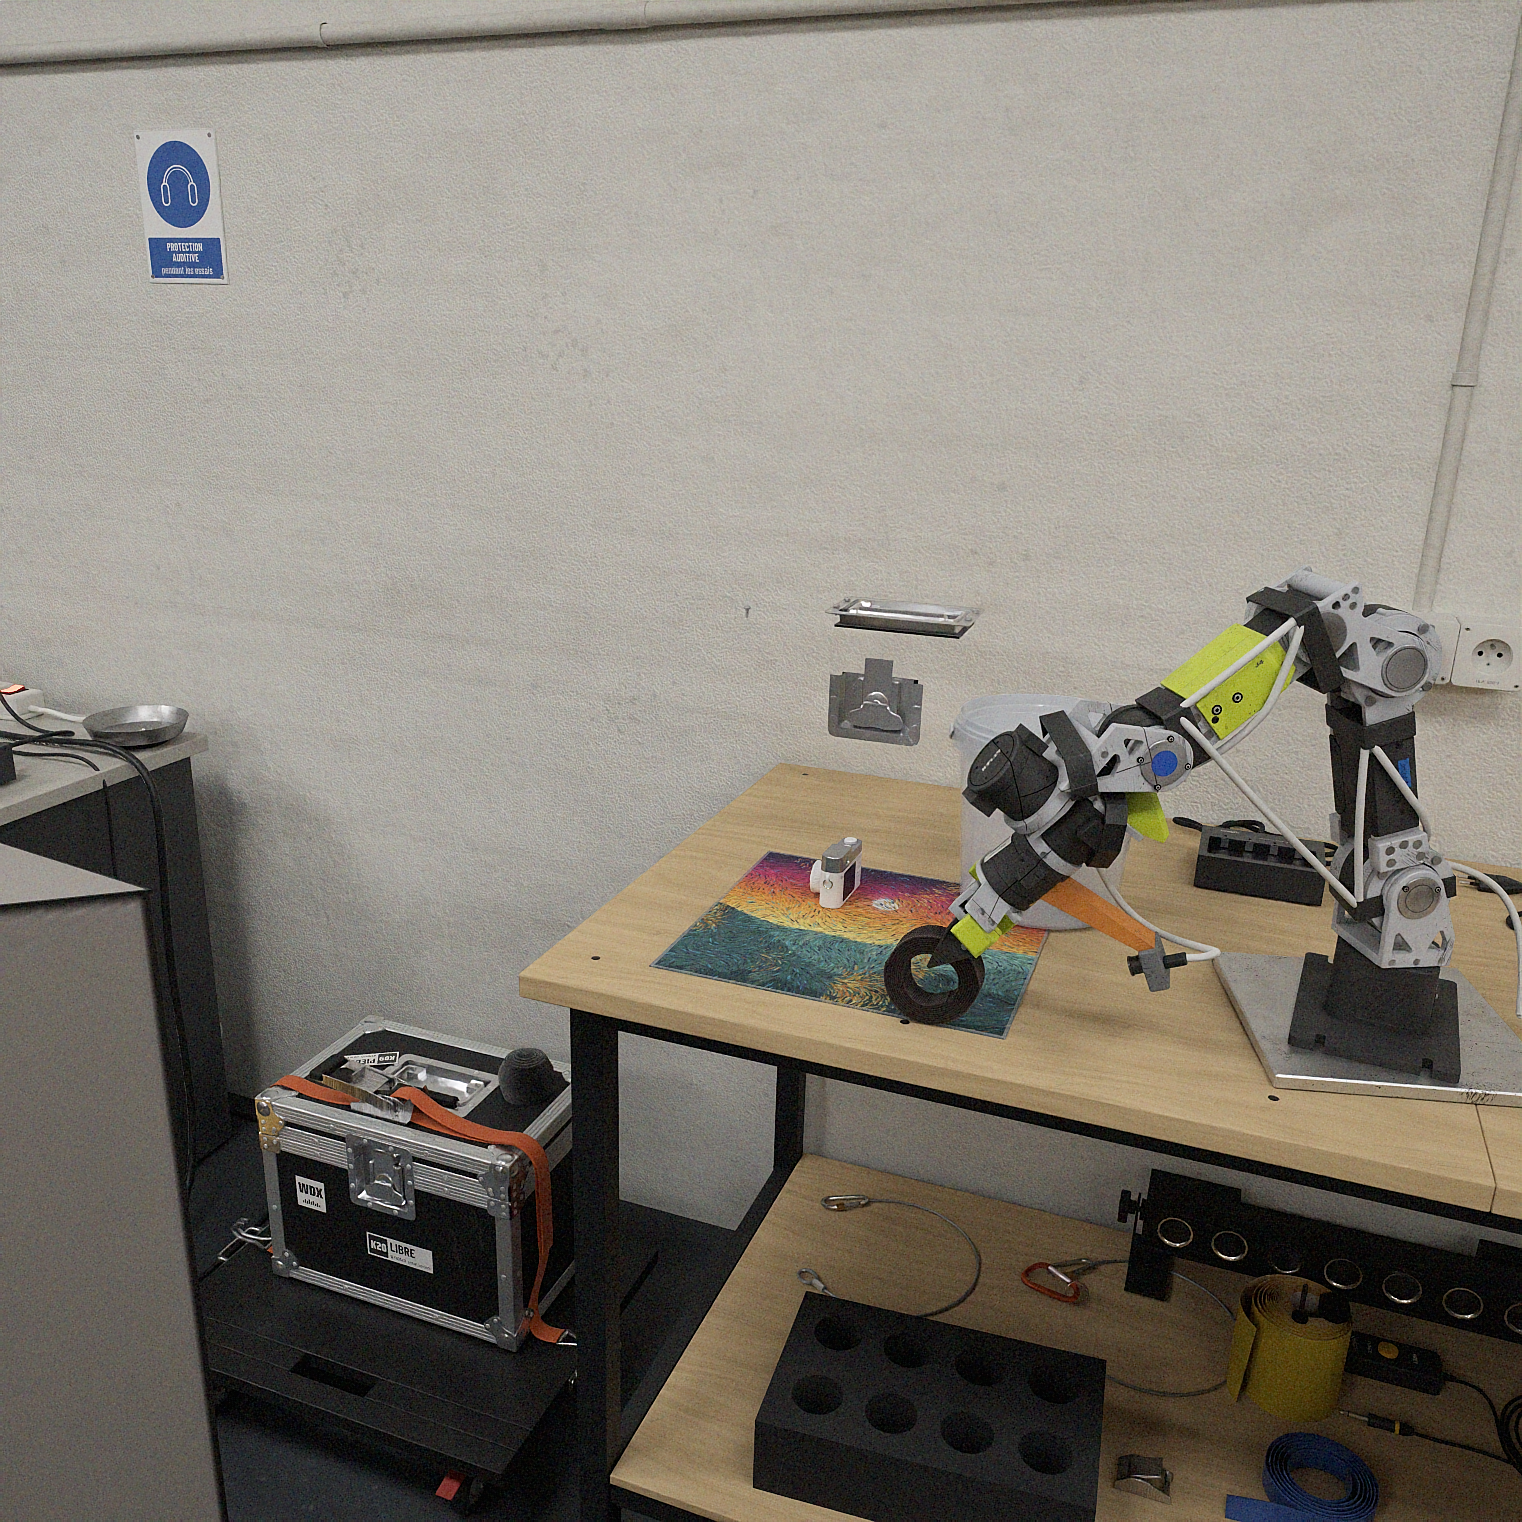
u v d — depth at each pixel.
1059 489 1.593
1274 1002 1.157
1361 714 1.065
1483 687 1.444
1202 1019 1.151
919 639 1.710
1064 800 0.998
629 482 1.795
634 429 1.771
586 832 1.982
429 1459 1.523
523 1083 1.689
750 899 1.367
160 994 0.732
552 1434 1.696
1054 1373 1.446
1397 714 1.017
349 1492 1.603
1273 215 1.431
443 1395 1.593
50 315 2.073
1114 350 1.527
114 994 0.705
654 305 1.712
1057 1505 1.277
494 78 1.704
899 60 1.523
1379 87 1.364
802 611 1.757
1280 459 1.496
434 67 1.729
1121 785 0.992
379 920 2.180
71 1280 0.712
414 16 1.719
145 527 2.125
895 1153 1.945
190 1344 0.796
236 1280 1.775
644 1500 1.391
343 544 1.994
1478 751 1.507
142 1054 0.728
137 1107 0.732
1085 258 1.511
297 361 1.932
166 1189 0.760
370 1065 1.786
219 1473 0.837
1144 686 1.623
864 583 1.715
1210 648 1.035
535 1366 1.642
